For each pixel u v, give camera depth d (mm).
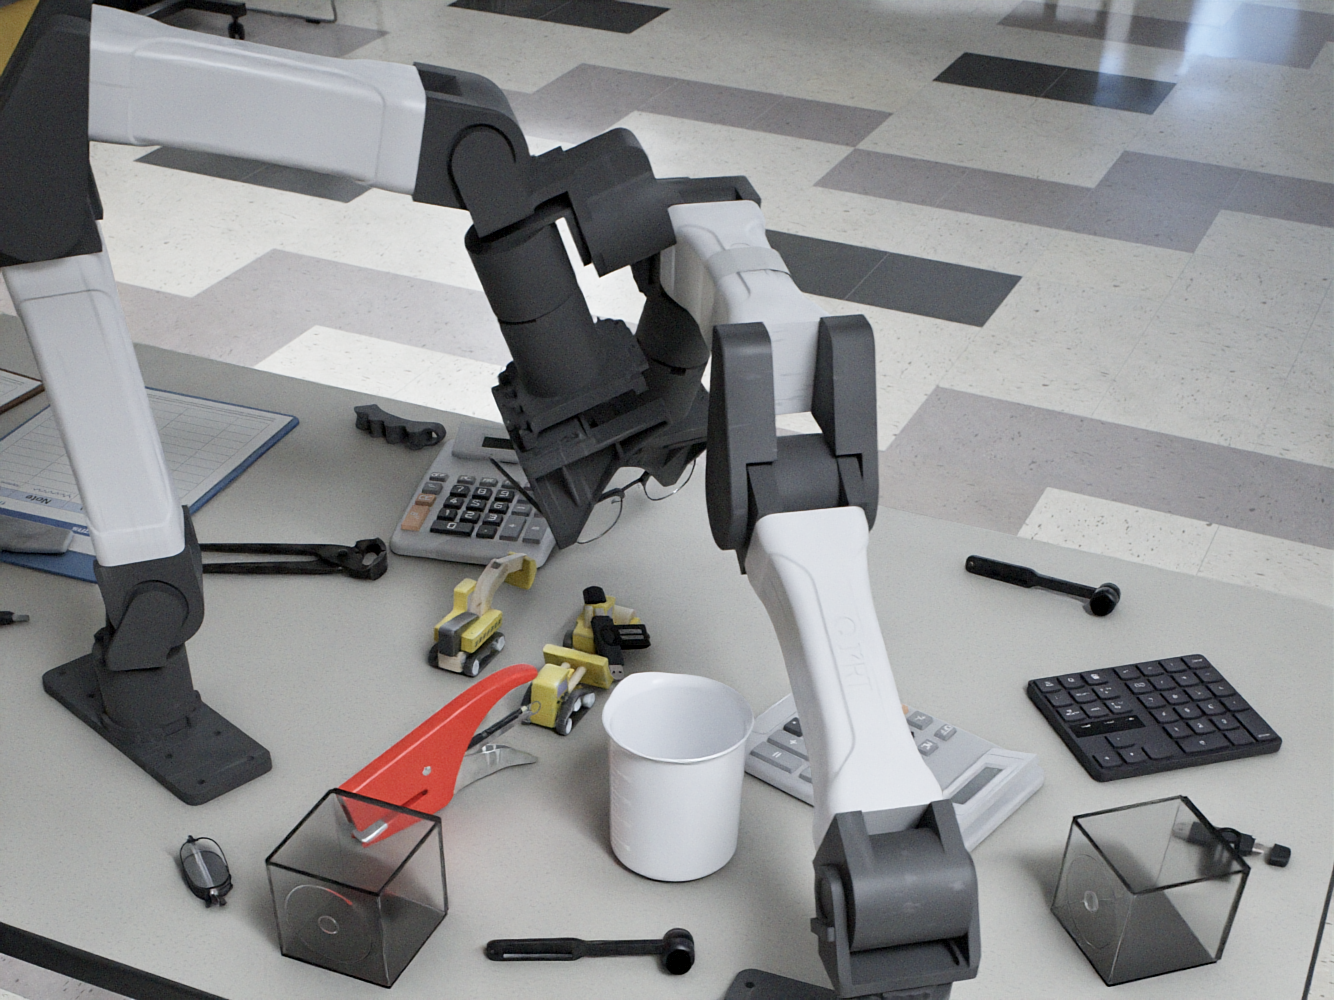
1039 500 3042
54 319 1010
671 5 5239
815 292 3686
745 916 1104
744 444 989
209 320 3531
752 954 1078
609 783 1108
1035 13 5243
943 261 3822
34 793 1183
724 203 1113
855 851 919
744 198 1119
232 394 1629
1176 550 2924
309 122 969
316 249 3811
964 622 1361
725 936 1090
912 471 3112
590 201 1035
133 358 1056
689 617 1360
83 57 905
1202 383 3395
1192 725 1243
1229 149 4386
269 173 4147
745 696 1282
